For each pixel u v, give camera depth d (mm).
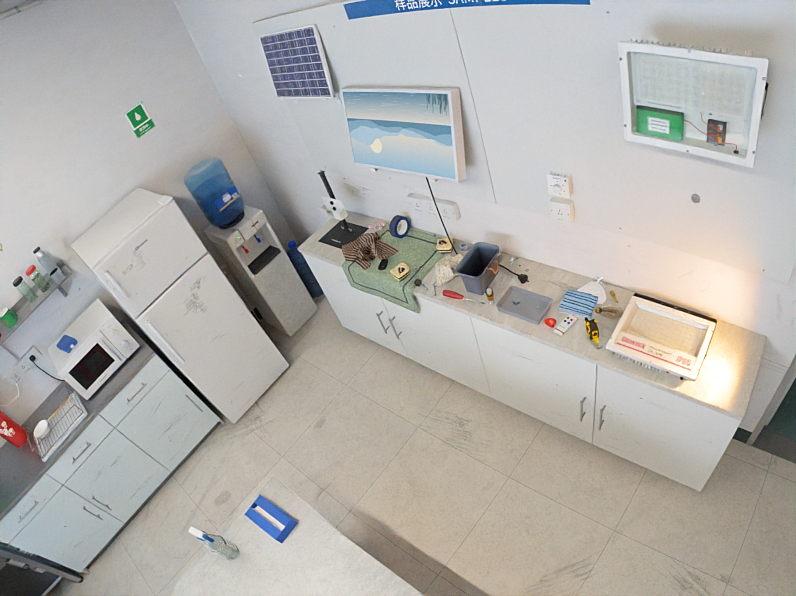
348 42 1828
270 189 3418
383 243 2565
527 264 2162
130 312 2268
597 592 1779
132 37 2310
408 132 1880
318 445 2774
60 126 2186
